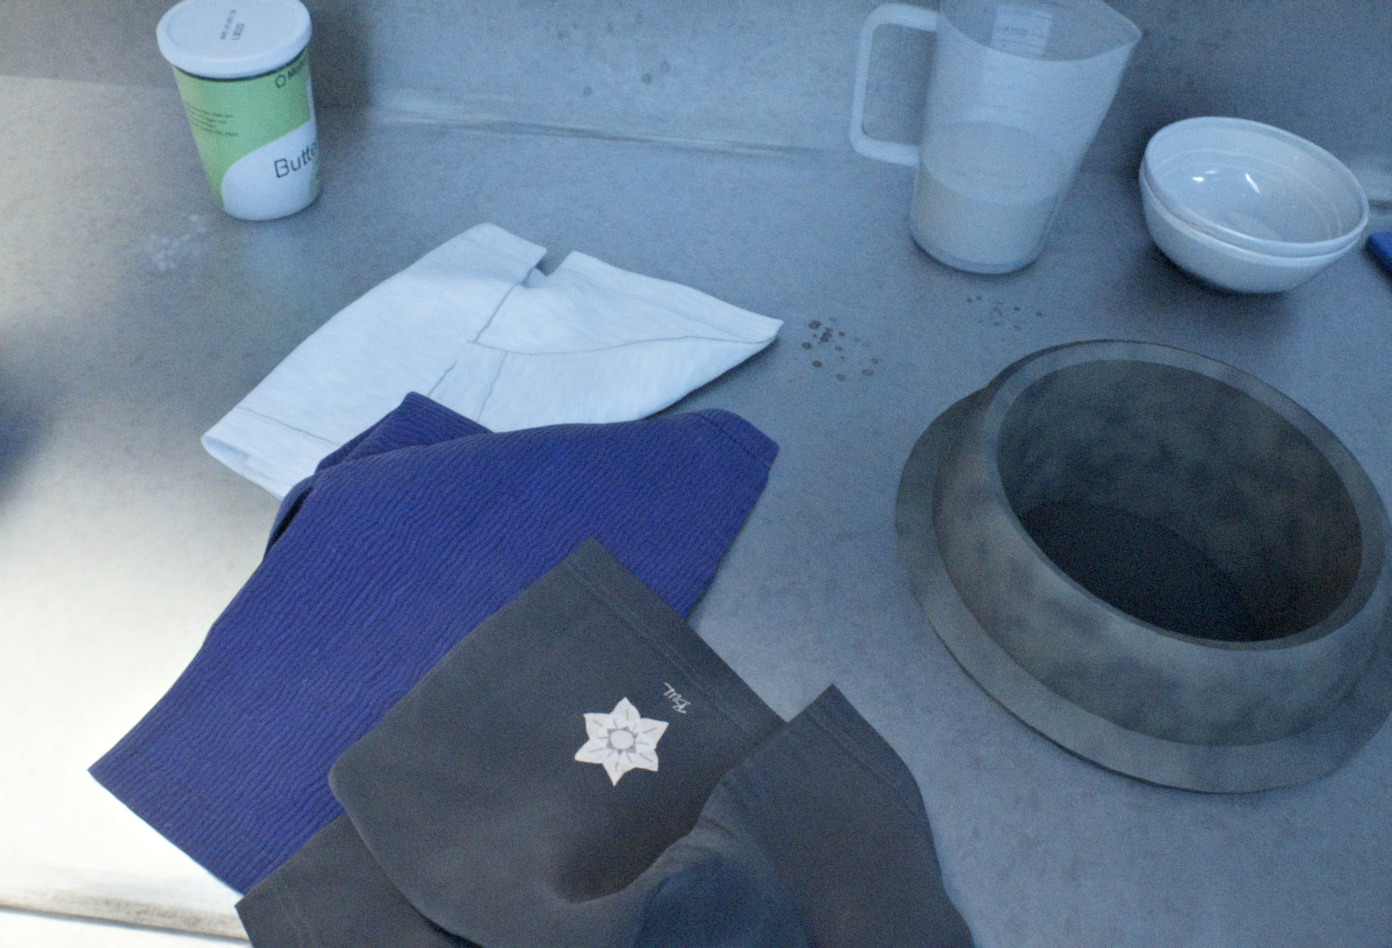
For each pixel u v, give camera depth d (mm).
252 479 634
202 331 722
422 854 475
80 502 623
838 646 582
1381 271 824
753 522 635
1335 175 796
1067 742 543
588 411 666
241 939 454
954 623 585
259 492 634
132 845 494
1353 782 541
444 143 882
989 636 576
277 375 681
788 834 497
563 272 761
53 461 642
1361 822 527
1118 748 540
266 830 497
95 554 600
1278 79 835
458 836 486
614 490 617
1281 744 542
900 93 866
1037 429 675
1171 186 828
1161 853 514
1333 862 513
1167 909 496
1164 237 776
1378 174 875
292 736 525
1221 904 498
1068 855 511
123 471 640
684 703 543
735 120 891
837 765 521
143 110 894
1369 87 832
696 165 878
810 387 712
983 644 575
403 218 813
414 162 862
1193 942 486
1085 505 757
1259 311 786
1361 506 589
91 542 605
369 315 716
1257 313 784
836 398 706
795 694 562
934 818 521
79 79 917
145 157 850
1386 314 790
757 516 638
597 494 613
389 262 778
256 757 519
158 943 449
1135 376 668
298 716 531
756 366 723
